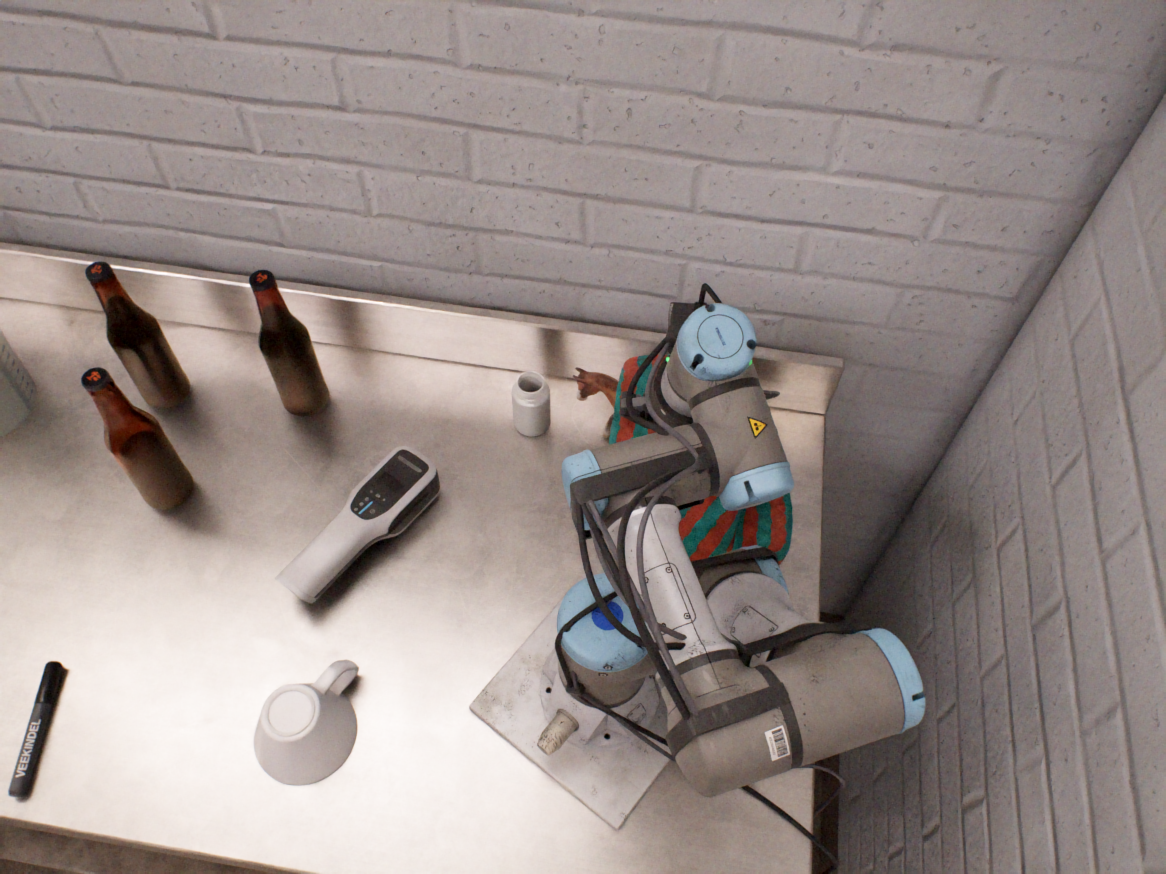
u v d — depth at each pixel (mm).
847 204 1071
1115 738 811
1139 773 767
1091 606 887
